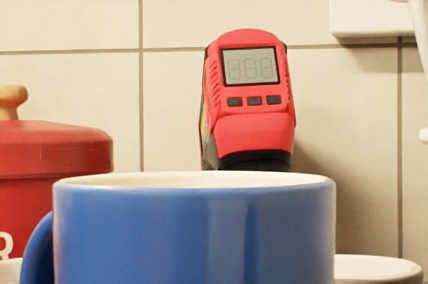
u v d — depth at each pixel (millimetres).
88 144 495
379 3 579
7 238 475
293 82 609
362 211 603
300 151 610
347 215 605
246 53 523
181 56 624
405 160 597
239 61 521
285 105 510
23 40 645
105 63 634
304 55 608
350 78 602
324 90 606
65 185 278
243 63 520
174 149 626
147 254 260
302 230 270
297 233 269
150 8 627
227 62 520
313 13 606
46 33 642
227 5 617
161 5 626
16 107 522
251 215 261
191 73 623
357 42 601
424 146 594
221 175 333
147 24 628
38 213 480
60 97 641
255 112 508
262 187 264
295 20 608
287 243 267
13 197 475
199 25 621
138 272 261
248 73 518
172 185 333
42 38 643
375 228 601
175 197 258
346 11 583
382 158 599
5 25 648
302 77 608
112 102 634
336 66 604
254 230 262
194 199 258
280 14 610
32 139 477
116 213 263
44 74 643
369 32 581
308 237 272
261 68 520
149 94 629
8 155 473
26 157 475
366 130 601
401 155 597
